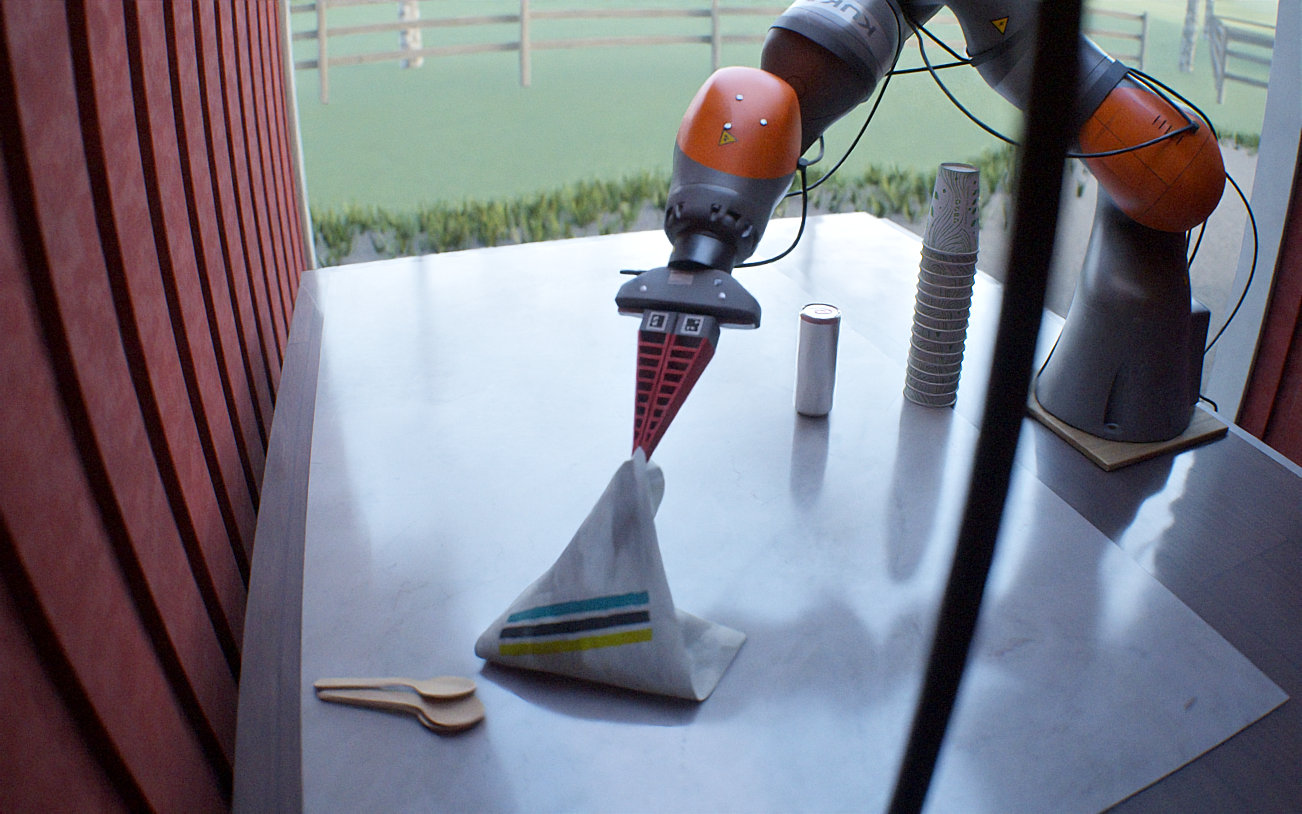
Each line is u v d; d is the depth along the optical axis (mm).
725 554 903
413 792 610
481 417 1161
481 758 648
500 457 1071
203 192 1172
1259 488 989
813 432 1135
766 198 850
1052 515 956
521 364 1310
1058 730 664
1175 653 735
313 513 946
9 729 382
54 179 578
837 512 972
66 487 543
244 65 1624
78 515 557
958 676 287
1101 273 1093
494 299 1550
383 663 739
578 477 1034
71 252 611
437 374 1276
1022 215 221
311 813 578
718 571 877
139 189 831
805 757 656
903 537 927
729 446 1102
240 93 1593
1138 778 605
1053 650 755
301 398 1204
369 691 695
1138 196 965
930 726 299
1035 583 847
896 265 1746
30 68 528
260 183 1774
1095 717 673
